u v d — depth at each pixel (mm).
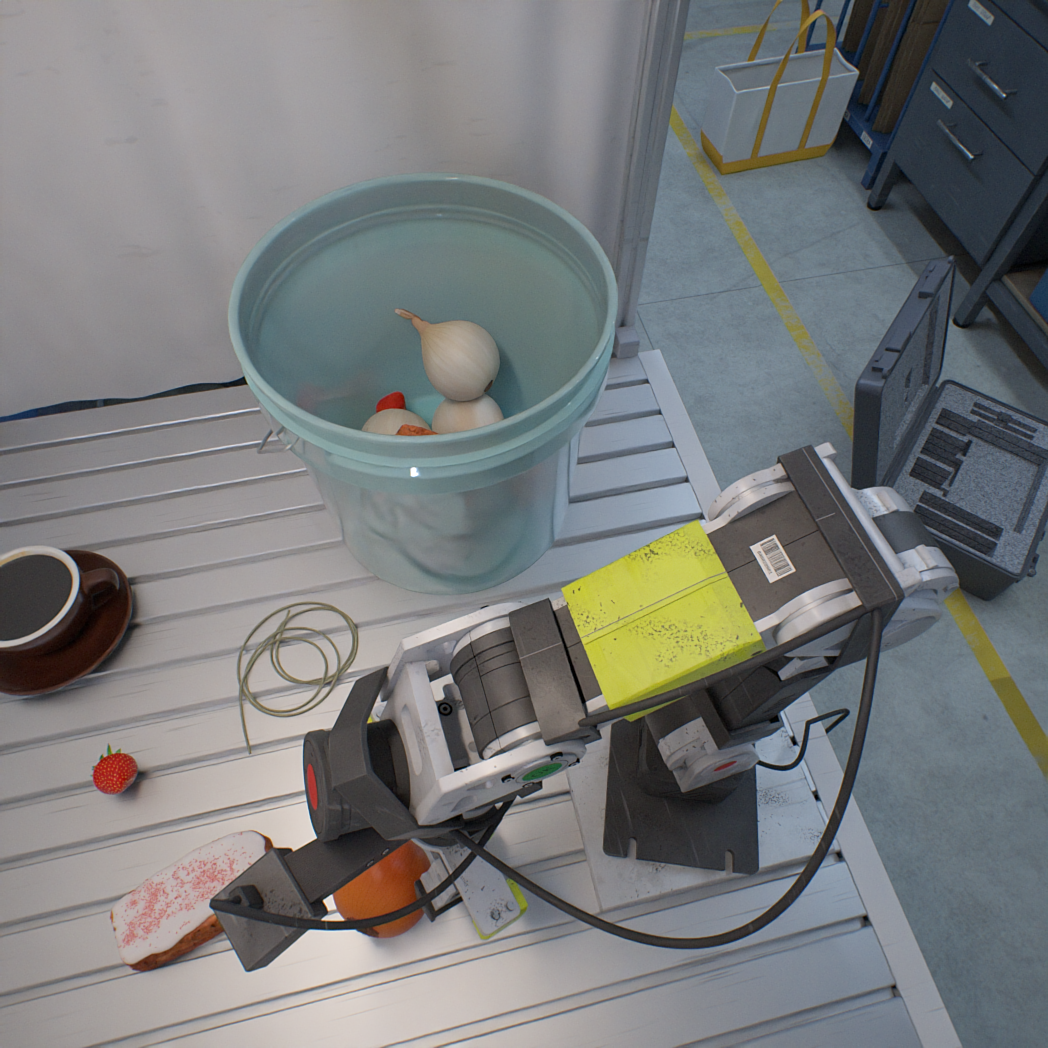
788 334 2089
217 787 670
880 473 1630
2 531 804
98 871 632
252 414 906
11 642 660
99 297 785
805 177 2473
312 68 651
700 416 1927
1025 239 1872
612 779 654
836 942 616
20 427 878
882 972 605
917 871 1371
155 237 745
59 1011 580
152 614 757
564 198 820
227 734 695
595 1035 579
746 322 2111
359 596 772
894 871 1371
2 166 658
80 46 597
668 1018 586
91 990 588
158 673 724
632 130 750
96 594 735
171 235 747
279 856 398
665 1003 591
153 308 817
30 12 575
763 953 621
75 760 680
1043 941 1316
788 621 334
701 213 2363
